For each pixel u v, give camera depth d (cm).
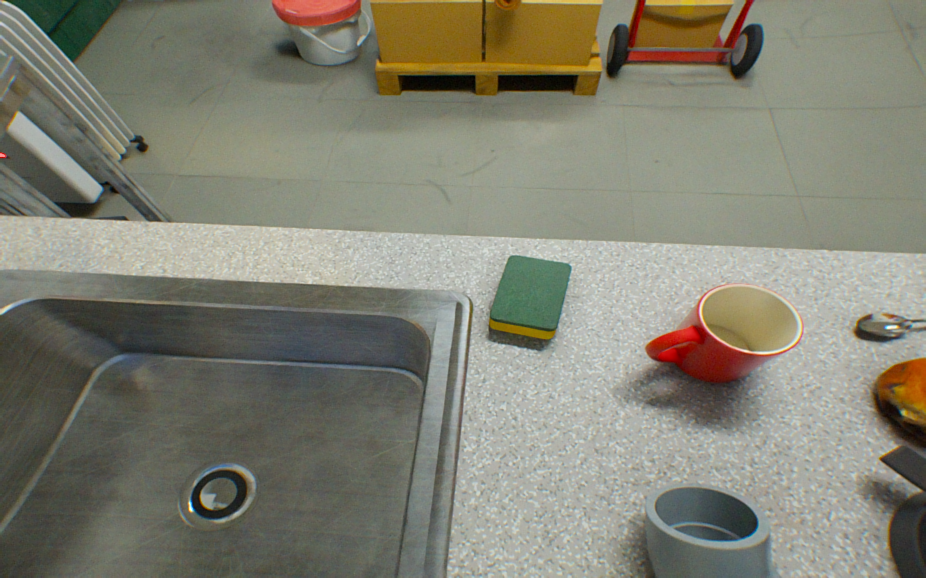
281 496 63.5
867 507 45.8
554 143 196.6
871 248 164.4
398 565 44.4
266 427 68.3
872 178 180.3
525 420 50.9
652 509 40.3
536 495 47.1
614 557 44.2
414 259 62.2
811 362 53.0
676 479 47.4
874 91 204.4
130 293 60.8
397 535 60.7
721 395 51.5
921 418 46.8
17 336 62.8
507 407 51.6
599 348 54.8
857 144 189.5
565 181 185.6
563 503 46.6
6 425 62.4
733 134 195.1
